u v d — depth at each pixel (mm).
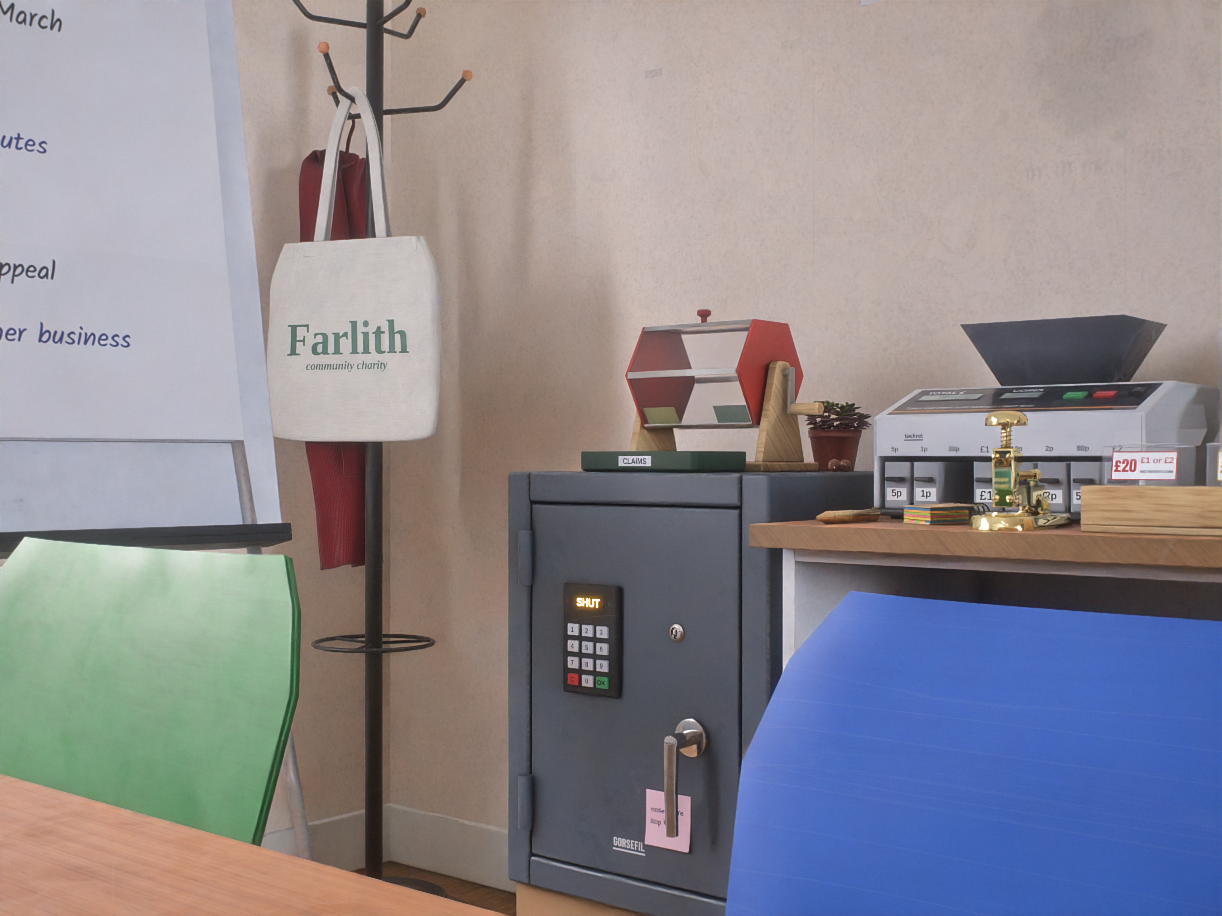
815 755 605
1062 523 1644
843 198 2390
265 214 2834
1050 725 548
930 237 2290
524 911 2173
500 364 2884
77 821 502
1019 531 1556
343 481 2665
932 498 1849
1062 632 558
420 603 3027
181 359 2096
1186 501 1468
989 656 573
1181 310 2042
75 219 2027
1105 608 2061
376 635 2629
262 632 844
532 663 2141
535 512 2138
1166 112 2056
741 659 1912
